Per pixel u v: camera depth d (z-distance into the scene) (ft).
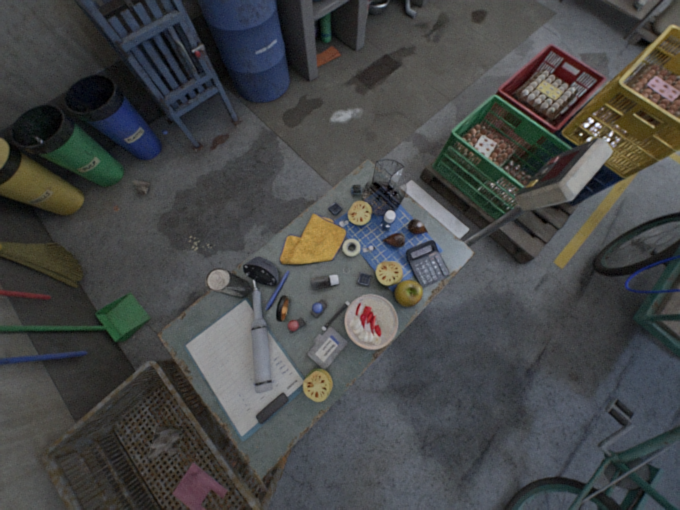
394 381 4.536
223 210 5.507
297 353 2.279
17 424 2.638
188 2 5.038
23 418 2.719
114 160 5.528
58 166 5.465
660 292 3.052
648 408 4.402
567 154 2.498
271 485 2.634
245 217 5.460
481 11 7.410
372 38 7.047
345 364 2.254
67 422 3.050
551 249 5.266
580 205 5.567
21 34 3.867
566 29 7.239
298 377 2.211
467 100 6.424
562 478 3.657
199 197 5.599
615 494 4.036
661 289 3.125
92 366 3.906
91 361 3.956
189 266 5.142
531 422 4.346
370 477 4.117
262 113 6.261
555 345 4.715
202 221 5.431
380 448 4.236
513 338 4.751
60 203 5.133
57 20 4.026
